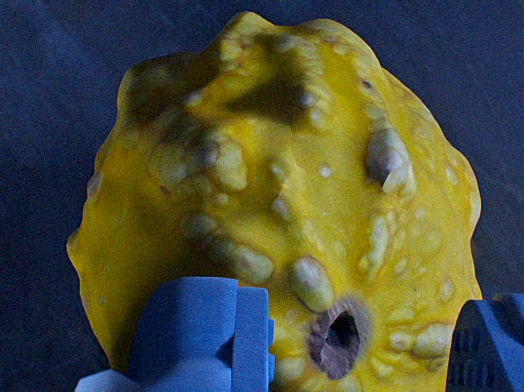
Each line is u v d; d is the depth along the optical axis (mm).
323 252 135
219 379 95
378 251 137
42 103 217
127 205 142
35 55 220
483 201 198
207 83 148
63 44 219
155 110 149
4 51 221
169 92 151
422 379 146
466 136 201
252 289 118
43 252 212
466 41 204
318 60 151
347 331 139
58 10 220
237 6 213
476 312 116
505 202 197
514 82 201
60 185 213
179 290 115
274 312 133
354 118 143
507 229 196
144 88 153
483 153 200
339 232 137
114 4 218
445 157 159
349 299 137
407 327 142
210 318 108
